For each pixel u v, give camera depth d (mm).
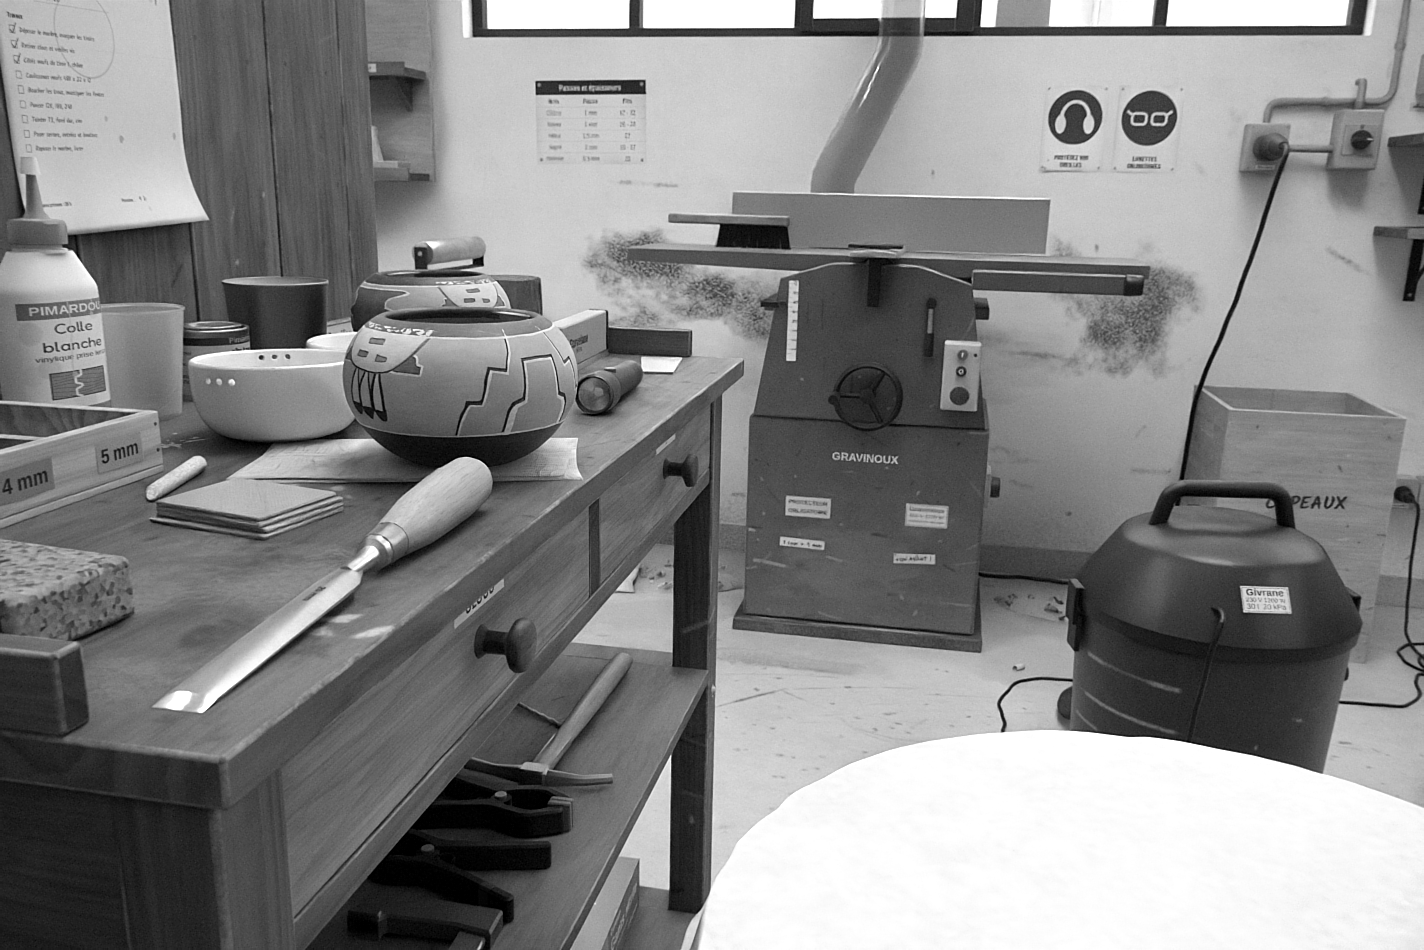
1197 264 2812
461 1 3017
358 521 644
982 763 678
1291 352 2818
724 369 1209
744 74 2918
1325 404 2721
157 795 388
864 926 526
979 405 2431
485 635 646
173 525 629
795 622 2623
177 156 1084
